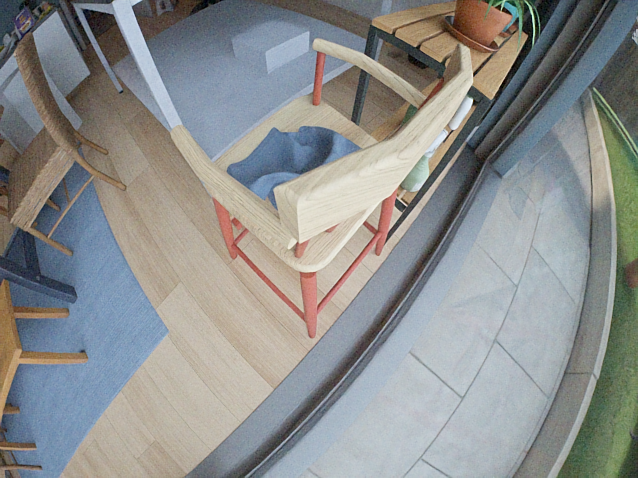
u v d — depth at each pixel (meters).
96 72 1.446
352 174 0.146
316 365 0.841
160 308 0.860
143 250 0.932
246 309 0.894
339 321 0.900
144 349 0.791
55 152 0.565
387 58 1.508
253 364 0.828
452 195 1.125
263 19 1.254
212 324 0.863
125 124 1.181
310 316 0.597
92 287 0.841
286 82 1.001
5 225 0.858
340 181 0.144
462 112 0.788
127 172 1.061
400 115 0.878
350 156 0.150
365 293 0.941
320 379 0.822
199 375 0.792
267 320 0.887
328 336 0.879
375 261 0.991
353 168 0.147
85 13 2.268
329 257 0.401
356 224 0.422
